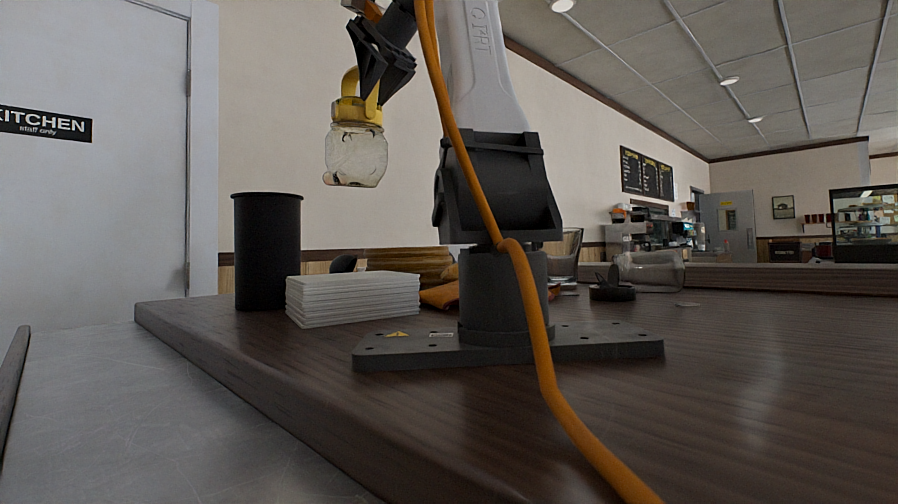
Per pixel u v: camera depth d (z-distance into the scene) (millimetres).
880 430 146
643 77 4219
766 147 7701
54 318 1313
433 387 205
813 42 3569
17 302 1256
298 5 1997
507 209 274
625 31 3283
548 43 3440
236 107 1757
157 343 452
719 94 4786
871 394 179
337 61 2140
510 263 247
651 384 200
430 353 236
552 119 3802
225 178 1709
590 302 478
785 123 6103
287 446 204
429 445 146
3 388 274
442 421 165
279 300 501
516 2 2844
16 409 266
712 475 121
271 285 497
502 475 125
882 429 147
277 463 188
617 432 151
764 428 150
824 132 6710
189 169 1603
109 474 183
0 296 1231
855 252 3032
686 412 166
